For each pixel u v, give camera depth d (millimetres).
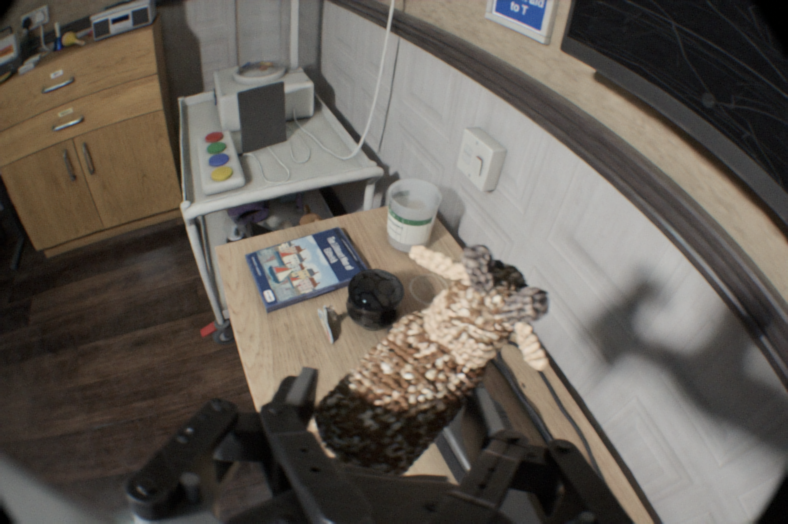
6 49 833
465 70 664
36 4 937
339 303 687
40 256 1459
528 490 124
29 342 1143
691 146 348
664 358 446
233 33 1575
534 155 606
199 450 98
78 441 943
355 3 980
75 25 1125
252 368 584
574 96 492
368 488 99
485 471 102
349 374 176
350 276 711
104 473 897
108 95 1132
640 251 461
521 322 150
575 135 489
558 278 626
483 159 678
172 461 90
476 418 154
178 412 1101
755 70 170
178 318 1346
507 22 538
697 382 394
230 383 1202
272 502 87
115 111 1189
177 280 1467
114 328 1272
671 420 438
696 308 388
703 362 383
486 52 620
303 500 86
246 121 1023
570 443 126
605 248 519
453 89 750
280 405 131
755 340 291
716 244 330
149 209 1546
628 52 279
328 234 781
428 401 160
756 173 201
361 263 735
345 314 672
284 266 714
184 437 101
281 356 605
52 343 1168
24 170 1097
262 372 581
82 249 1523
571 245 582
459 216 861
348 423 151
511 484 126
